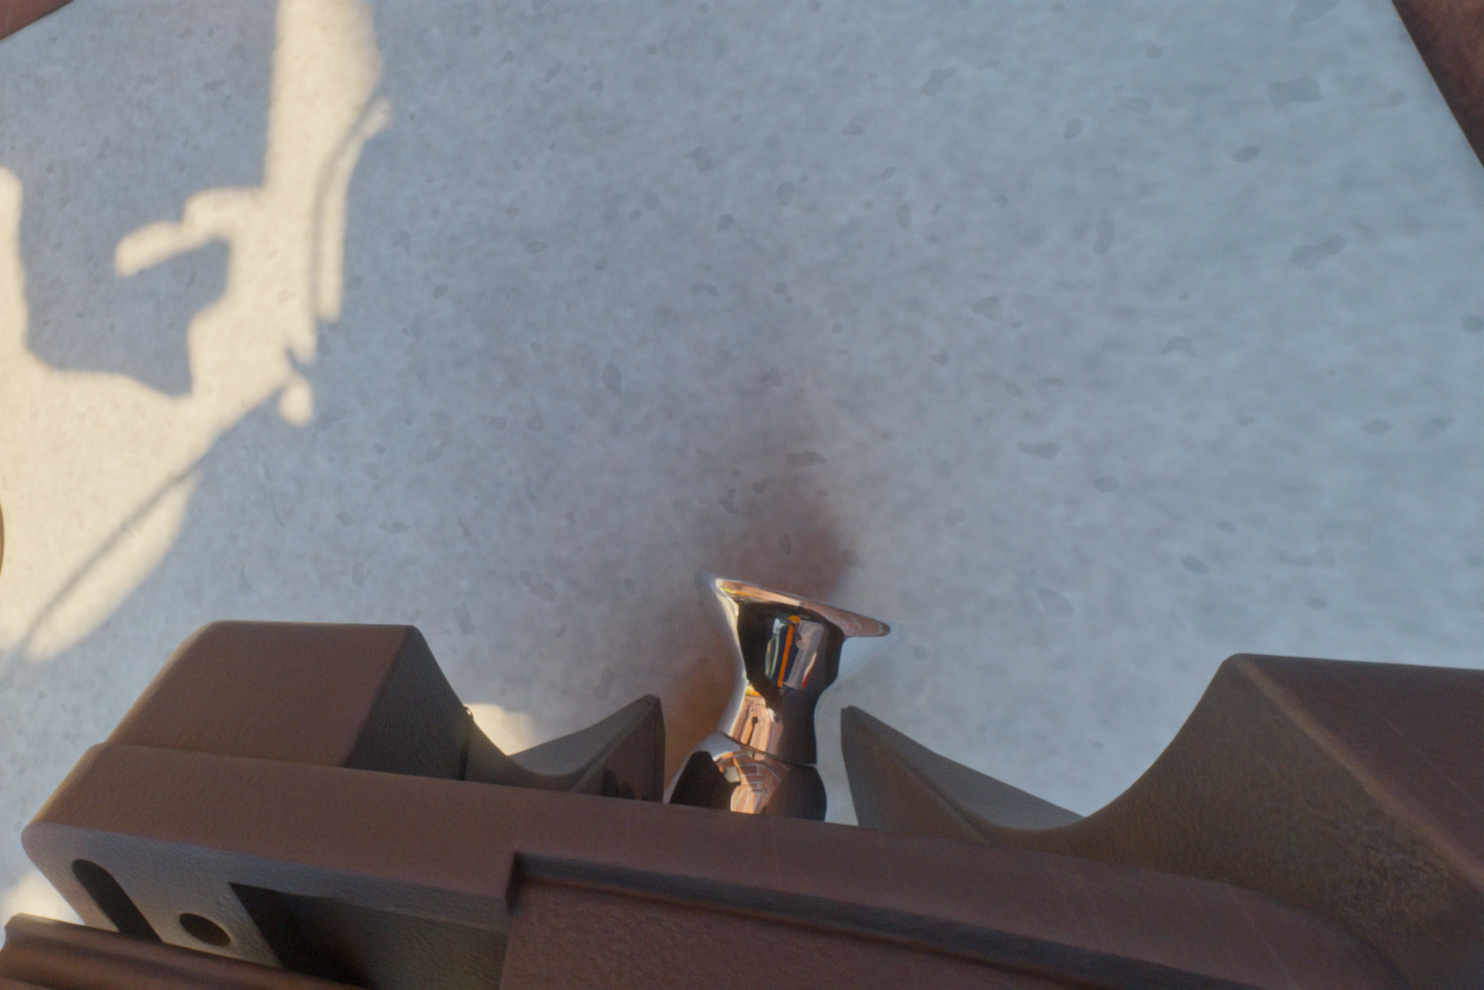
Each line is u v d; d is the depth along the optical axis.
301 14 0.213
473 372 0.184
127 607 0.212
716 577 0.133
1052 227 0.147
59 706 0.216
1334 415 0.132
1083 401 0.143
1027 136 0.151
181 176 0.222
